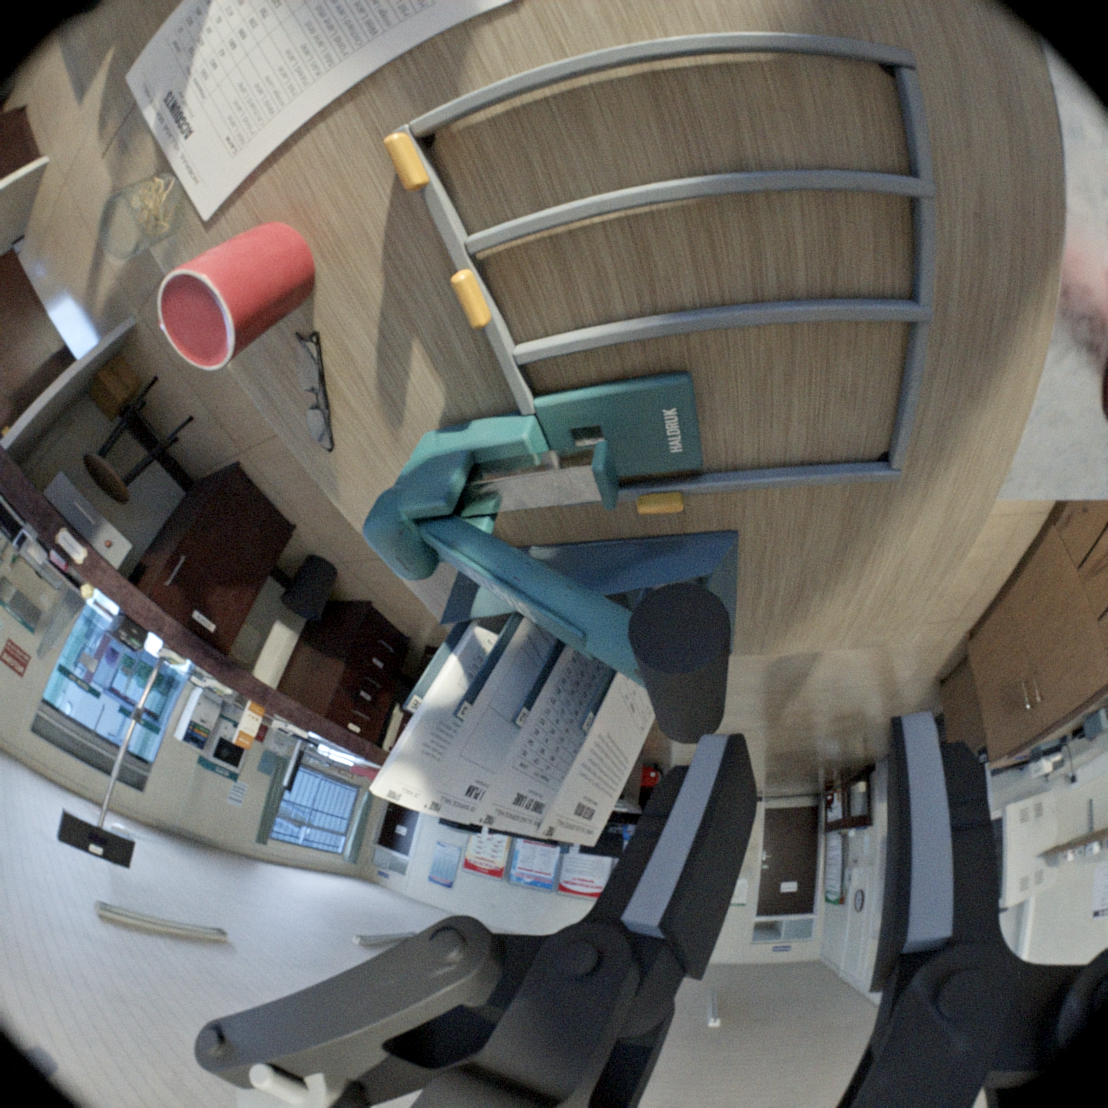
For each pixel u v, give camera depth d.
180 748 4.276
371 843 7.362
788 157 0.149
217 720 4.835
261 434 1.478
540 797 0.437
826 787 4.580
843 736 3.069
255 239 0.201
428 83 0.146
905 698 2.319
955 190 0.113
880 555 0.377
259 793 5.359
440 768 0.375
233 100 0.129
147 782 3.643
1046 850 0.741
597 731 0.368
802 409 0.282
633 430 0.315
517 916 5.788
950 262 0.152
